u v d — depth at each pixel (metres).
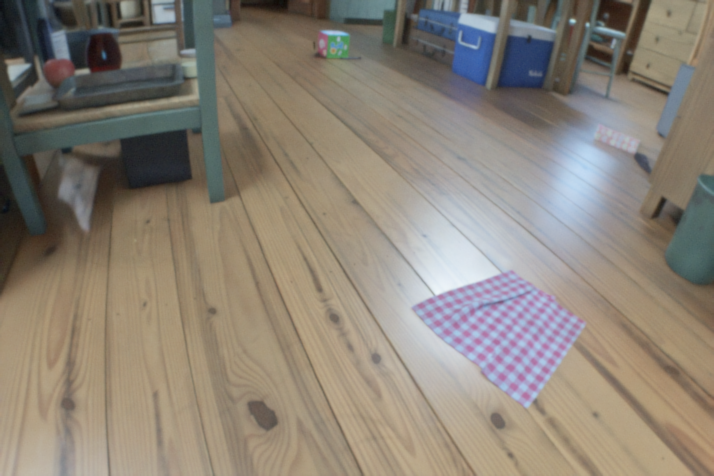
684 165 1.023
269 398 0.595
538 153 1.488
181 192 1.040
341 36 2.389
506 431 0.576
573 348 0.718
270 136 1.373
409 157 1.325
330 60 2.406
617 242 1.034
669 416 0.597
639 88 3.219
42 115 0.762
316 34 3.219
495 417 0.596
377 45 2.988
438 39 2.619
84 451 0.481
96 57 1.173
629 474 0.515
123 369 0.599
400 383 0.638
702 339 0.752
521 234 1.018
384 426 0.575
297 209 1.017
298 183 1.123
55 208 0.937
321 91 1.845
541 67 2.326
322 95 1.795
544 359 0.693
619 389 0.644
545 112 1.978
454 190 1.171
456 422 0.586
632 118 2.213
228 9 3.690
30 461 0.453
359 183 1.151
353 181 1.157
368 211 1.037
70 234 0.858
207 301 0.741
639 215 1.180
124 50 2.533
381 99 1.817
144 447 0.503
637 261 0.970
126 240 0.860
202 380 0.605
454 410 0.603
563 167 1.412
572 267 0.924
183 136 1.016
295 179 1.140
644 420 0.593
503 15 1.962
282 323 0.718
